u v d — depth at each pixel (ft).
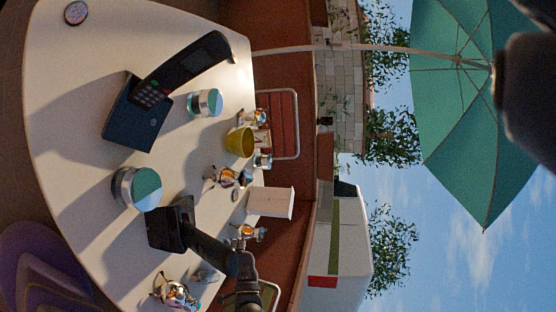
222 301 1.370
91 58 0.560
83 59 0.514
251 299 1.328
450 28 3.294
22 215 0.783
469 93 3.479
